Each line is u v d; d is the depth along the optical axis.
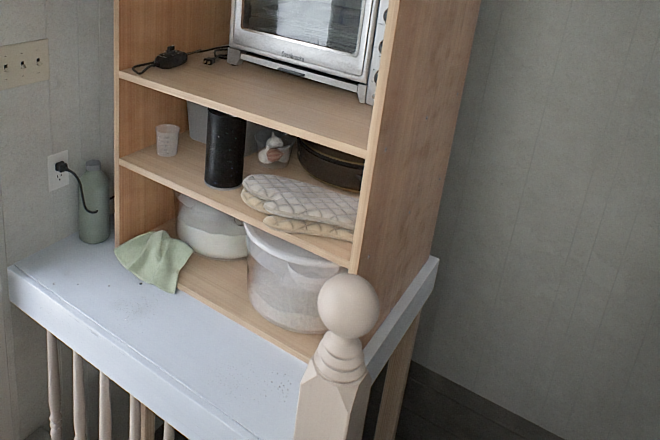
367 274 1.207
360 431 0.967
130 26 1.443
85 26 1.555
